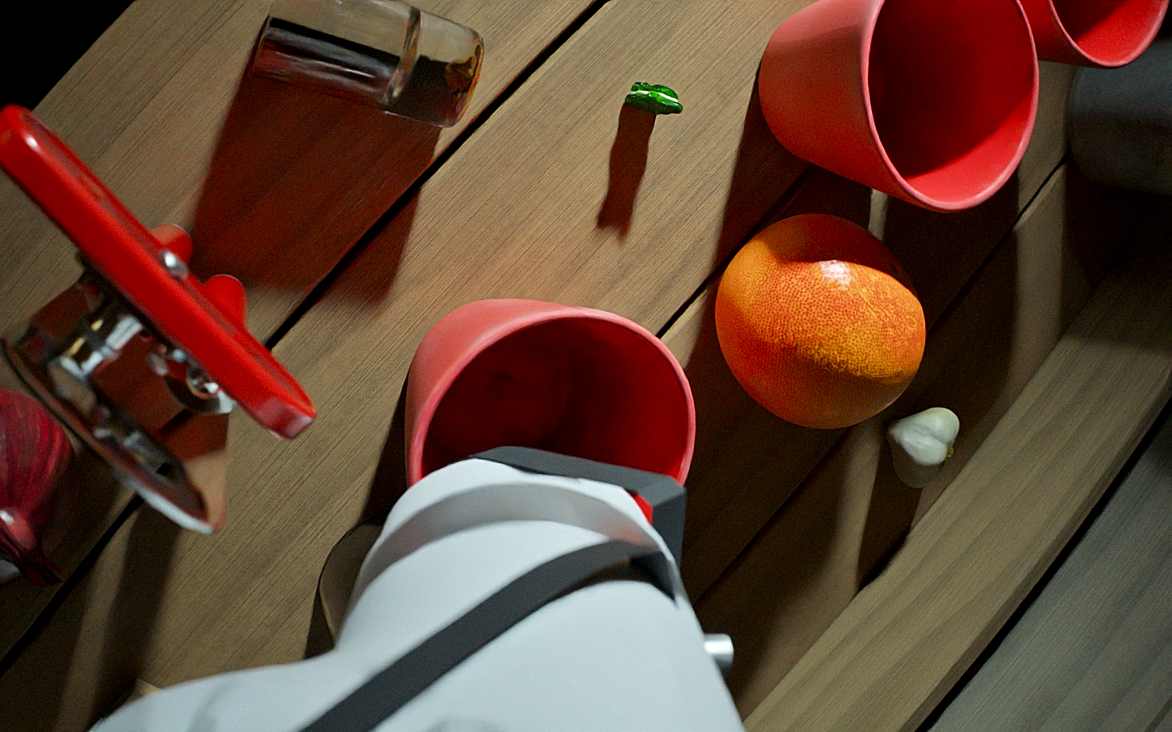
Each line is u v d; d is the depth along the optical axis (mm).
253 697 112
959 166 353
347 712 103
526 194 355
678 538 190
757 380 349
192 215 304
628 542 145
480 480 172
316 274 329
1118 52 355
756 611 473
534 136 349
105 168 286
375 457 359
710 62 371
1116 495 468
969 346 485
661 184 378
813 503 467
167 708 113
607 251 377
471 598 127
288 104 307
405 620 127
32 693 322
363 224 331
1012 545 445
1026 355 510
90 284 179
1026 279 492
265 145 308
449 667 109
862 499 482
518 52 337
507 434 373
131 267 143
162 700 117
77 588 321
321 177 320
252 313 323
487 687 105
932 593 462
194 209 304
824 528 476
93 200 138
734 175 392
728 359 364
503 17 330
